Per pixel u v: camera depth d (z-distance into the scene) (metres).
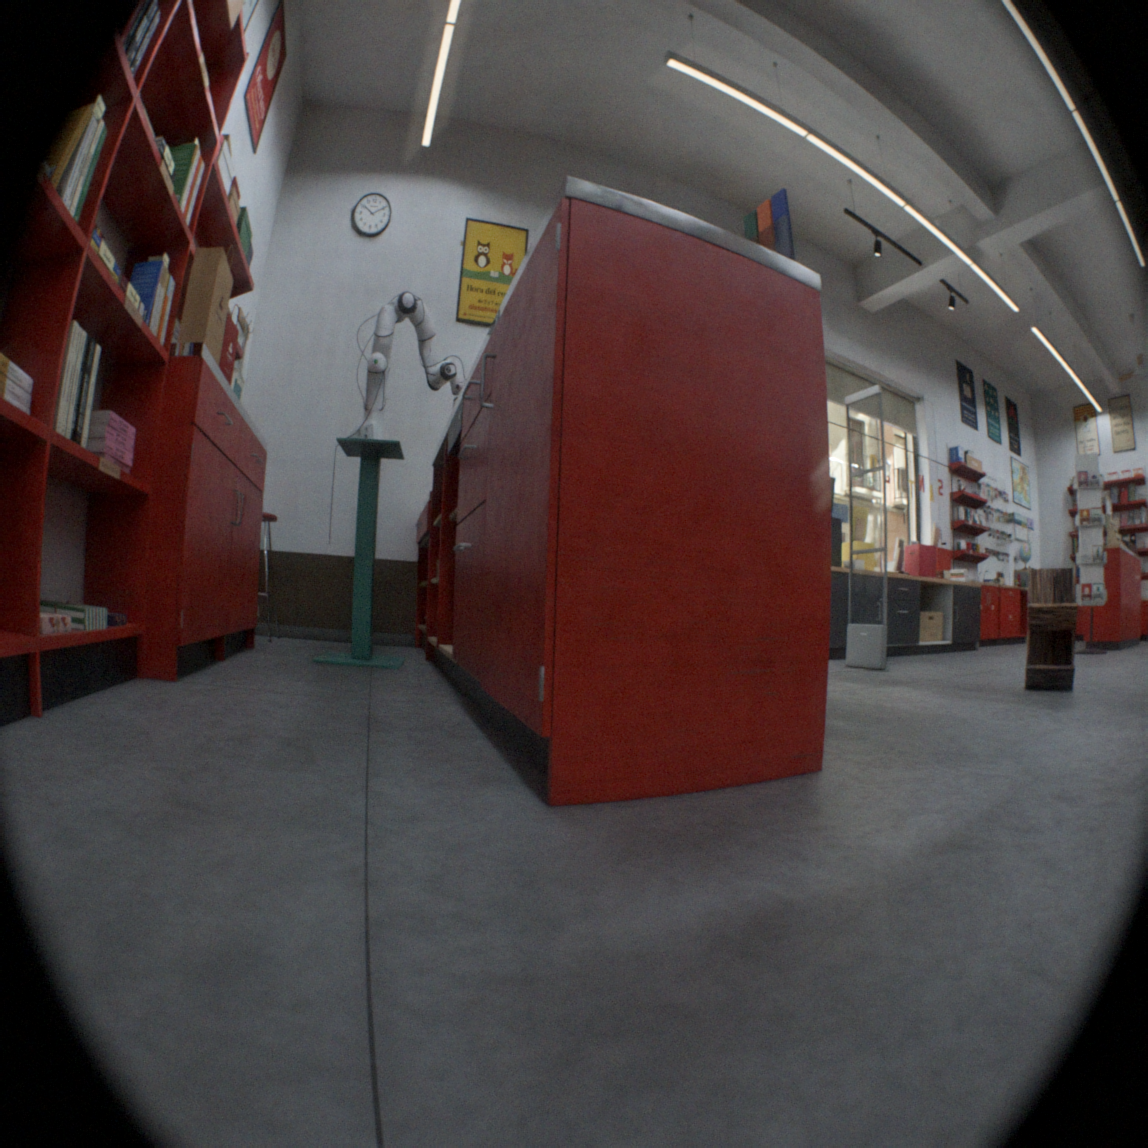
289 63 3.004
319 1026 0.338
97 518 1.392
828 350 5.615
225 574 2.124
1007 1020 0.283
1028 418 7.618
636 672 1.012
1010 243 3.830
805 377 1.179
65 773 0.585
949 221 4.363
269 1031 0.312
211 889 0.478
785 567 1.137
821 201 4.883
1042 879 0.478
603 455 1.003
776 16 2.781
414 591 4.065
